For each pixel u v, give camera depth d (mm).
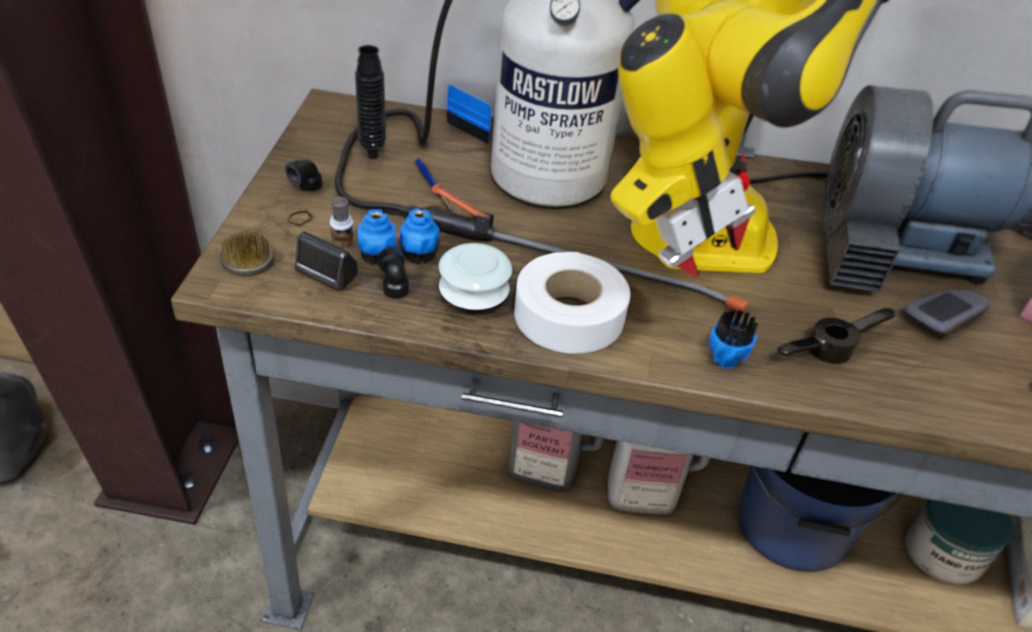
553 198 1475
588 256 1329
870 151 1291
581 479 2044
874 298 1376
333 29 1676
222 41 1739
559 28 1300
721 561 1914
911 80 1541
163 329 2061
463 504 1981
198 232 2081
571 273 1310
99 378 1785
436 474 2034
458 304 1282
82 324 1661
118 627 1958
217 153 1919
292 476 2251
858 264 1335
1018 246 1479
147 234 1916
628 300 1265
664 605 2053
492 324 1297
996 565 1947
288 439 2332
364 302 1316
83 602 1995
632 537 1943
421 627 1985
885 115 1297
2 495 2178
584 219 1482
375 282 1348
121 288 1851
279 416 2384
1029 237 1494
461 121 1640
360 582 2055
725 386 1233
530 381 1271
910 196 1303
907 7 1467
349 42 1687
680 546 1934
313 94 1710
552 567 2105
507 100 1403
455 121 1650
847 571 1914
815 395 1229
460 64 1673
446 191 1414
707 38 955
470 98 1597
